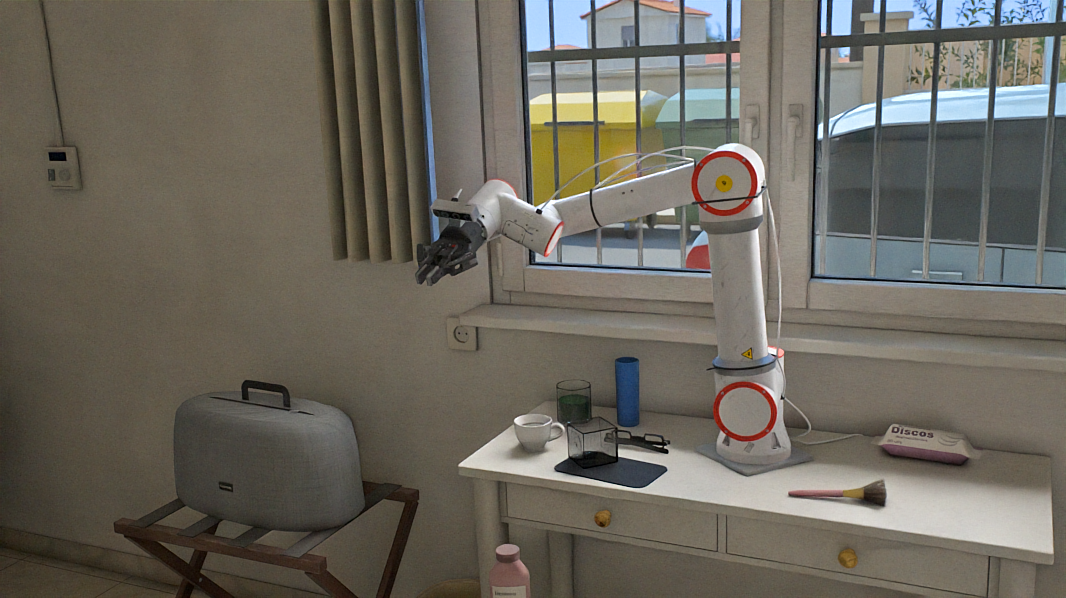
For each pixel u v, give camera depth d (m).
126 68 2.909
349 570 2.966
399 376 2.740
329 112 2.520
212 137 2.833
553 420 2.398
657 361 2.411
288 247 2.804
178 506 2.641
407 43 2.378
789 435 2.242
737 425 1.927
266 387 2.576
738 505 1.903
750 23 2.143
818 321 2.239
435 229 2.477
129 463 3.261
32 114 3.104
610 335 2.321
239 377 2.985
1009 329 2.080
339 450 2.437
